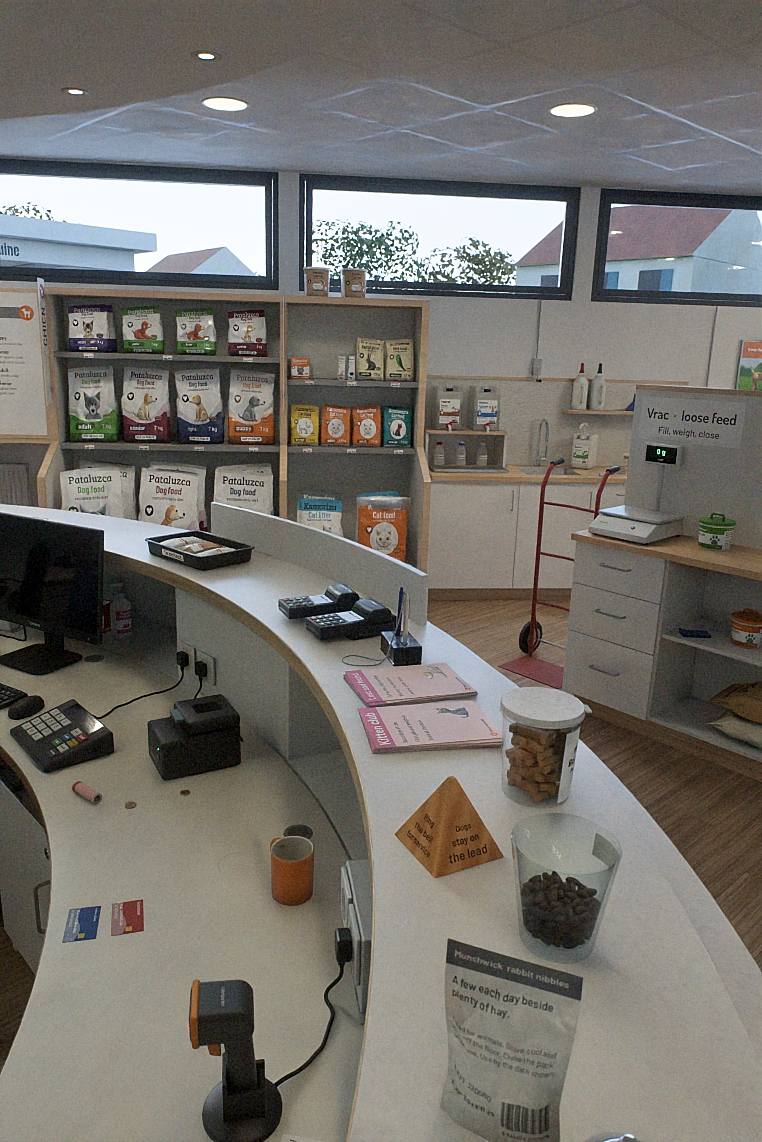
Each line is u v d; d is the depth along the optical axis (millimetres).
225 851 1627
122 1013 1227
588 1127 672
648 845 1198
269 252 5647
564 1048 624
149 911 1449
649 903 950
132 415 5607
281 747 2019
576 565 3899
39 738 2000
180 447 5600
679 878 1124
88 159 5361
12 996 2207
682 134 4353
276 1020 1223
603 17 2877
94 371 5573
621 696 3828
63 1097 1088
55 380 5414
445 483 5558
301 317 5766
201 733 1898
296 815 1759
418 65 3415
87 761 1960
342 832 1702
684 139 4451
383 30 3051
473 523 5651
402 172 5481
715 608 3841
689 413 3780
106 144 4939
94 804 1779
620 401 6143
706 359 6136
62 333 5578
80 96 2457
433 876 985
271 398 5685
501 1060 636
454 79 3578
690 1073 726
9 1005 2177
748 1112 690
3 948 2380
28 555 2505
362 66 3446
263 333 5524
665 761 3594
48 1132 1040
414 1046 745
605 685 3884
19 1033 1187
